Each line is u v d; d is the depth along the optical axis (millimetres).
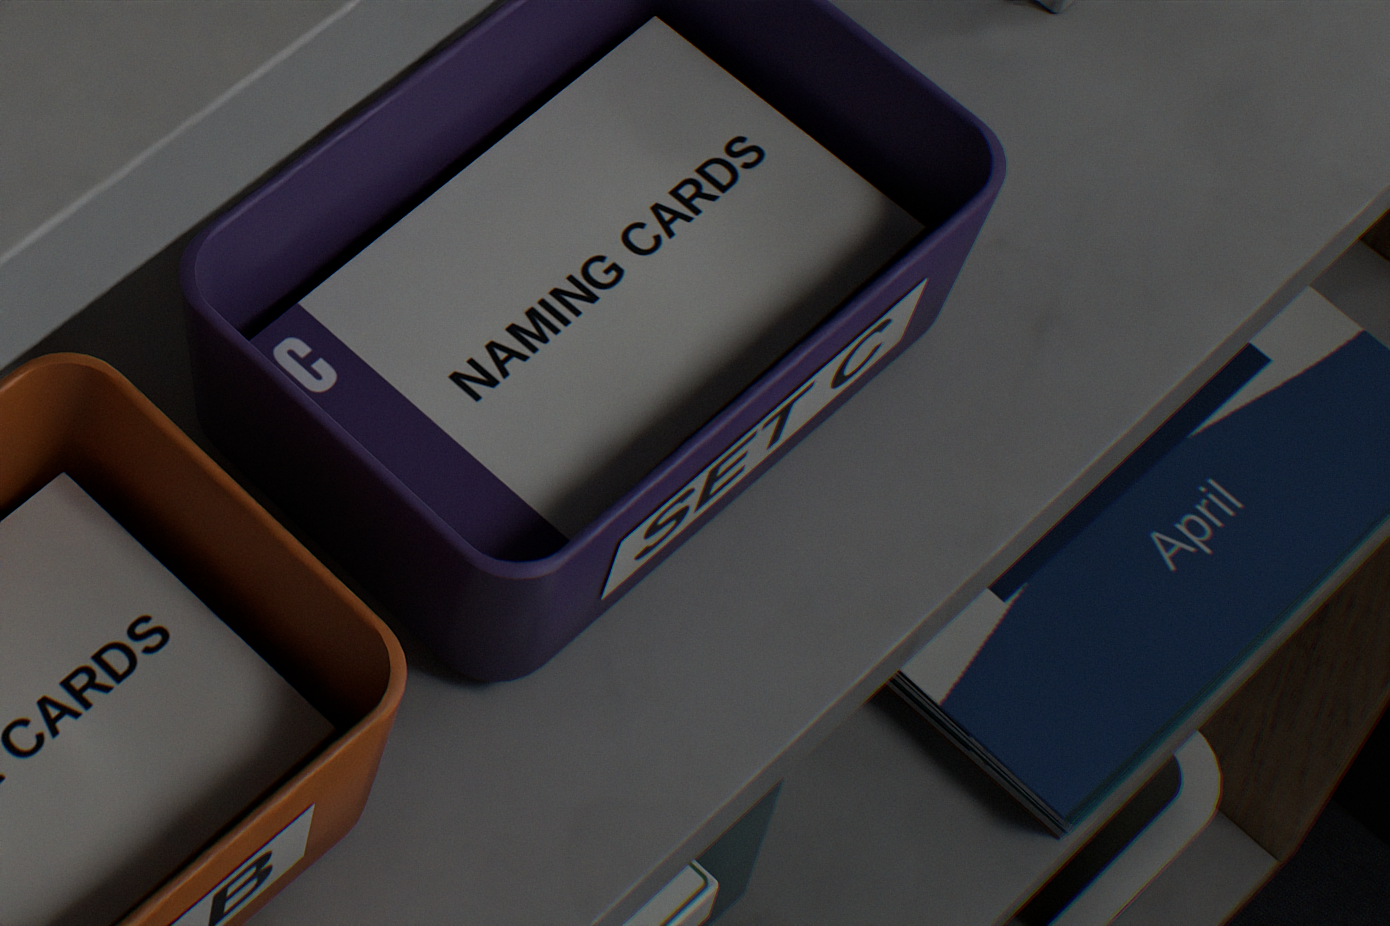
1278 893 1554
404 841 666
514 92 742
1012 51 784
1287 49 786
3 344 330
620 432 690
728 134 734
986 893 1039
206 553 671
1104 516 1090
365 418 691
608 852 666
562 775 675
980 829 1052
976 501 713
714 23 752
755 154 731
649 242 717
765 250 716
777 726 682
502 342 702
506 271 712
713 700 685
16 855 634
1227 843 1441
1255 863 1436
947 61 782
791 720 683
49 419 678
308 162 695
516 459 686
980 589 717
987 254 751
